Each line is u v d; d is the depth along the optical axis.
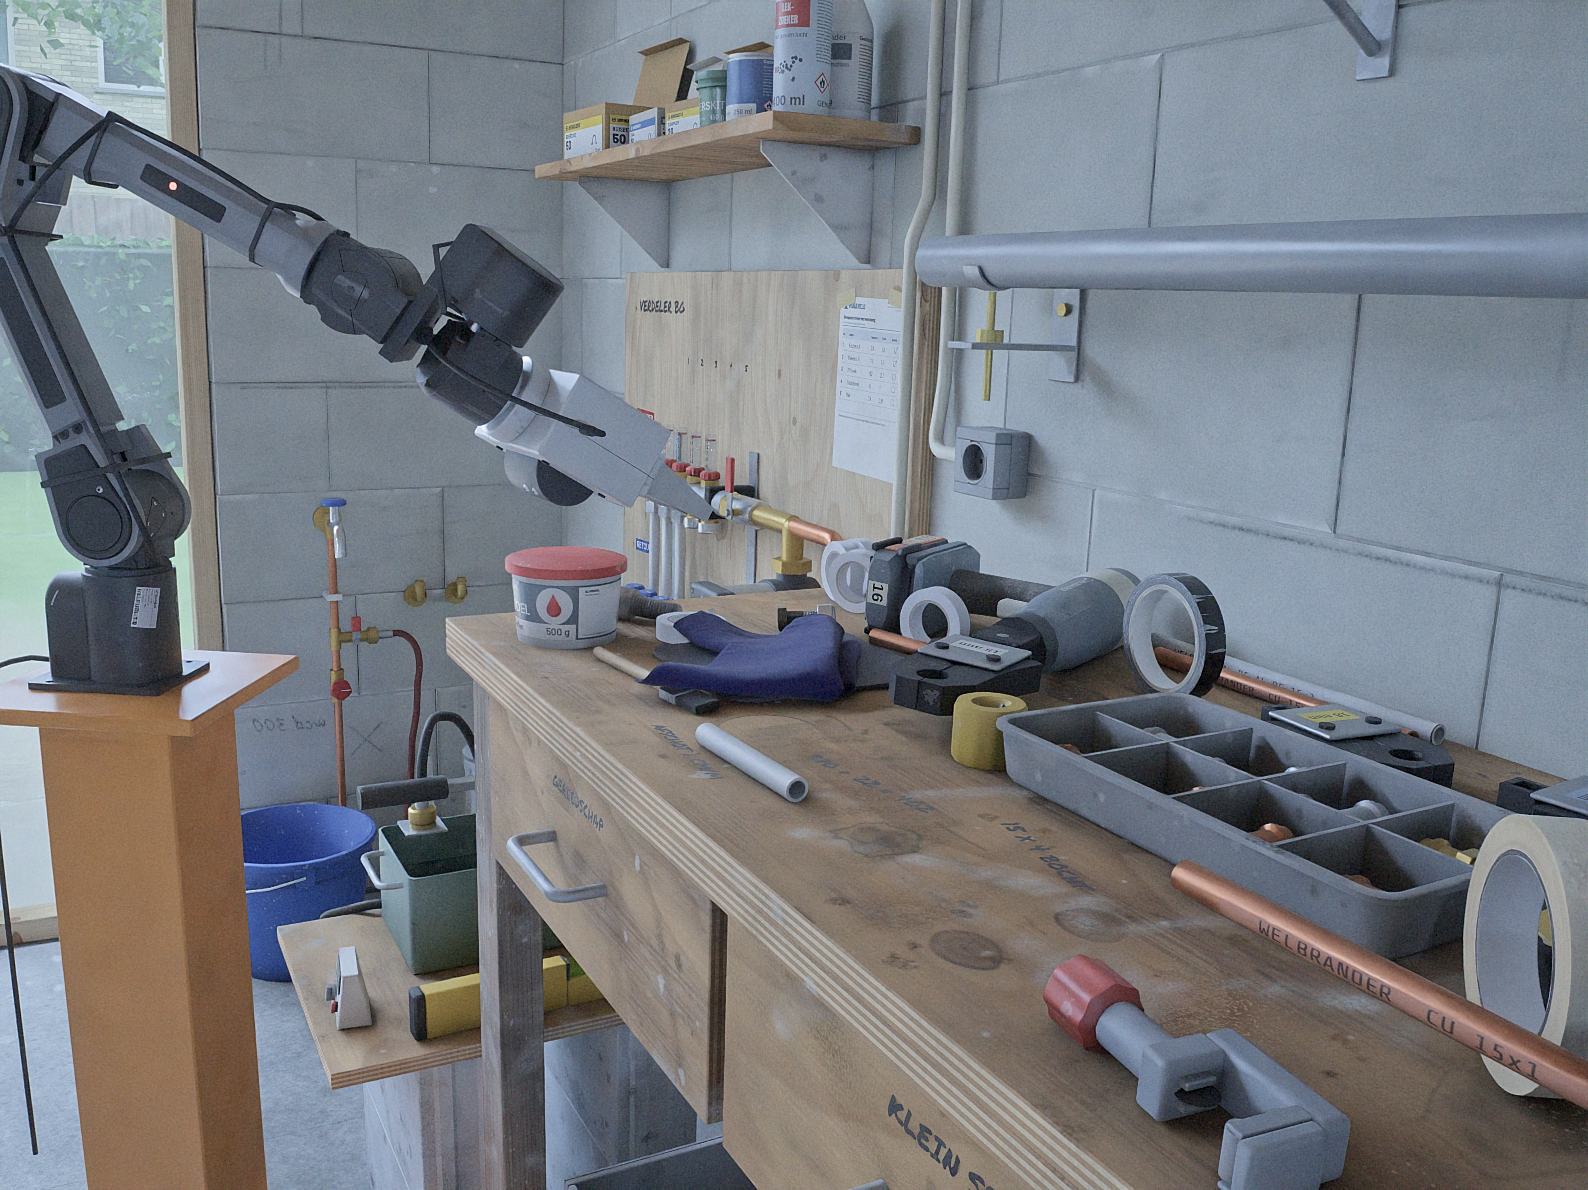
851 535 1.692
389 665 2.613
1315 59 1.047
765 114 1.450
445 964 1.535
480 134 2.490
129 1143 1.013
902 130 1.515
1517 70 0.901
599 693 1.030
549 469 0.948
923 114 1.521
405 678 2.633
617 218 2.114
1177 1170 0.473
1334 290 0.927
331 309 0.891
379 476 2.530
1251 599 1.150
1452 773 0.851
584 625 1.155
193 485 2.394
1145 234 1.073
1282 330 1.099
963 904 0.685
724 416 1.987
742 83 1.554
